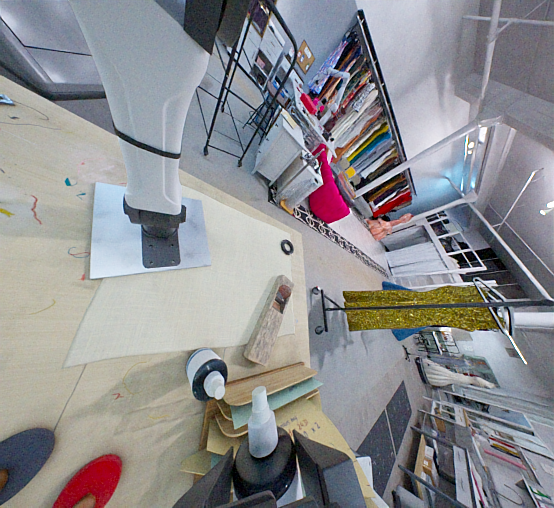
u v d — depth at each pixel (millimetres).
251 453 105
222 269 386
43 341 176
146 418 211
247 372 336
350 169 4749
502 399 4490
